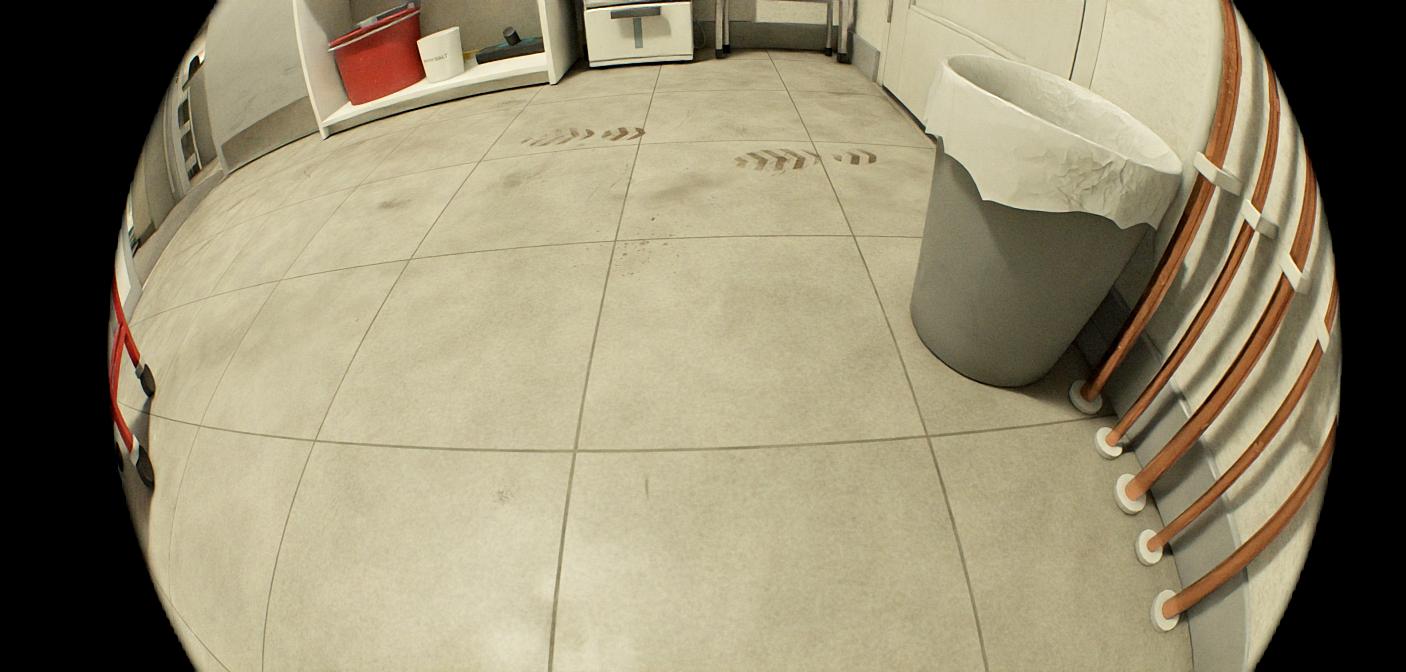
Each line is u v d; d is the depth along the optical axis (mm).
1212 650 209
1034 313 394
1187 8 209
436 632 313
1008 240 362
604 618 336
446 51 1129
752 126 943
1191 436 292
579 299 581
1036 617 318
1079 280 352
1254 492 228
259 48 921
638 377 499
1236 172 238
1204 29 199
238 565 305
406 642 302
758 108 1024
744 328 546
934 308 485
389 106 1192
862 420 461
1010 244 363
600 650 318
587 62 1385
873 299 580
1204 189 254
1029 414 460
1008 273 382
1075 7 410
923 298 505
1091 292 364
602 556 371
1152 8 271
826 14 1382
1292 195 154
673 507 402
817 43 1449
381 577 338
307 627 287
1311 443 142
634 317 559
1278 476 193
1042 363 450
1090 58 421
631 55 1270
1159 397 380
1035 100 434
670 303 575
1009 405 469
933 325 497
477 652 307
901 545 374
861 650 317
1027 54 558
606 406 473
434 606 328
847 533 384
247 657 233
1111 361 414
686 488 414
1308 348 159
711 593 352
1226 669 165
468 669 296
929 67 889
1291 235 171
